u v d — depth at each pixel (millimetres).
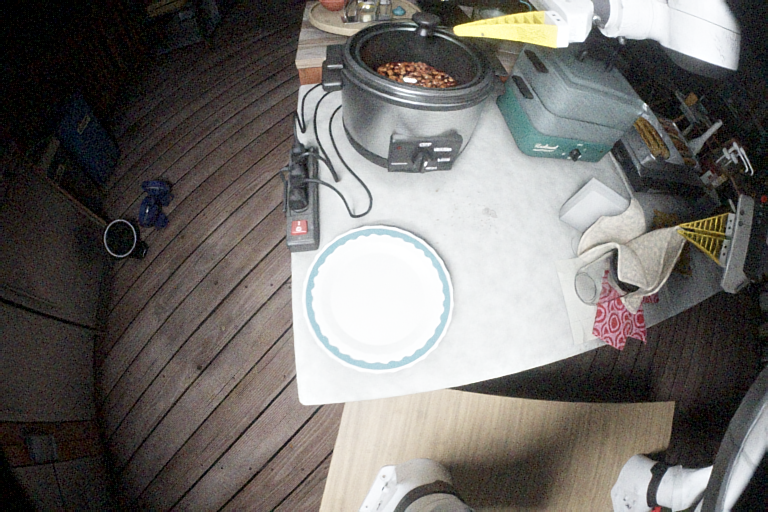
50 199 696
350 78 405
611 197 452
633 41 1411
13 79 462
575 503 443
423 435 509
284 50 1875
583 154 601
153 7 1288
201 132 1520
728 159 539
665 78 1216
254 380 1070
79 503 454
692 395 1098
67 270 811
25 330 517
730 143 737
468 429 516
